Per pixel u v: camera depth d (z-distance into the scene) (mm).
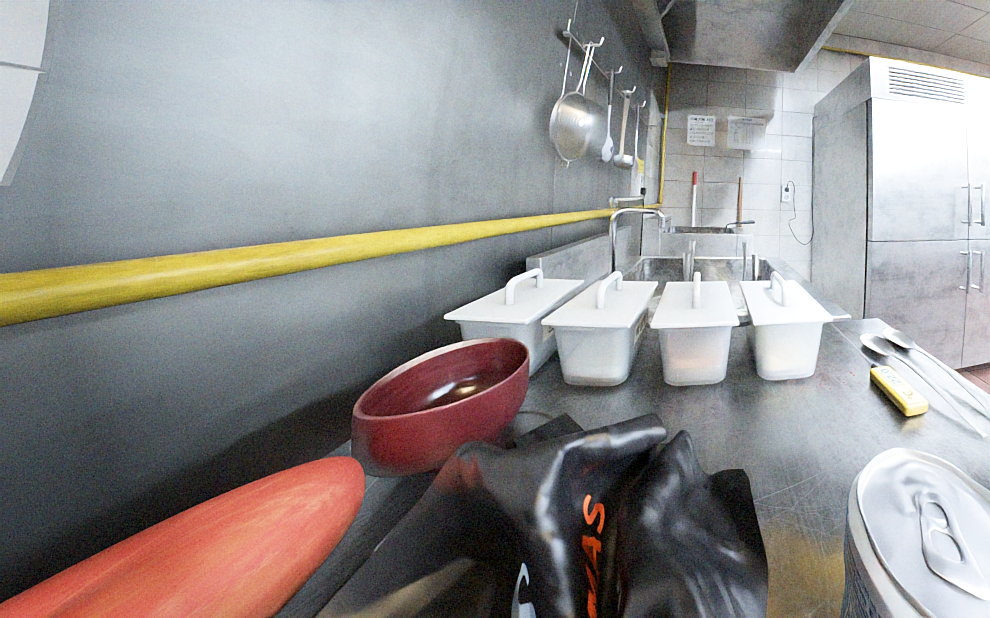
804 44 1614
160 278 136
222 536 107
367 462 143
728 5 1630
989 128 1447
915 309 1313
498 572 114
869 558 77
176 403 161
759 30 1659
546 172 574
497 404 185
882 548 78
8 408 140
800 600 121
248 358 174
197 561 103
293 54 181
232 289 166
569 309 311
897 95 1360
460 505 120
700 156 1973
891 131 1337
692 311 332
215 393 168
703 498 173
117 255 146
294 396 190
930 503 92
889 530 83
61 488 150
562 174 644
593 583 112
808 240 2071
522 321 271
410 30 254
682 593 84
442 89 305
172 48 153
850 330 466
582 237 765
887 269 1297
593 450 138
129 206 147
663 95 1932
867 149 1373
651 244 1055
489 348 249
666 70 1962
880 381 306
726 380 323
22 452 144
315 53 189
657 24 1207
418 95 273
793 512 167
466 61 338
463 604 111
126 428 155
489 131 399
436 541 116
